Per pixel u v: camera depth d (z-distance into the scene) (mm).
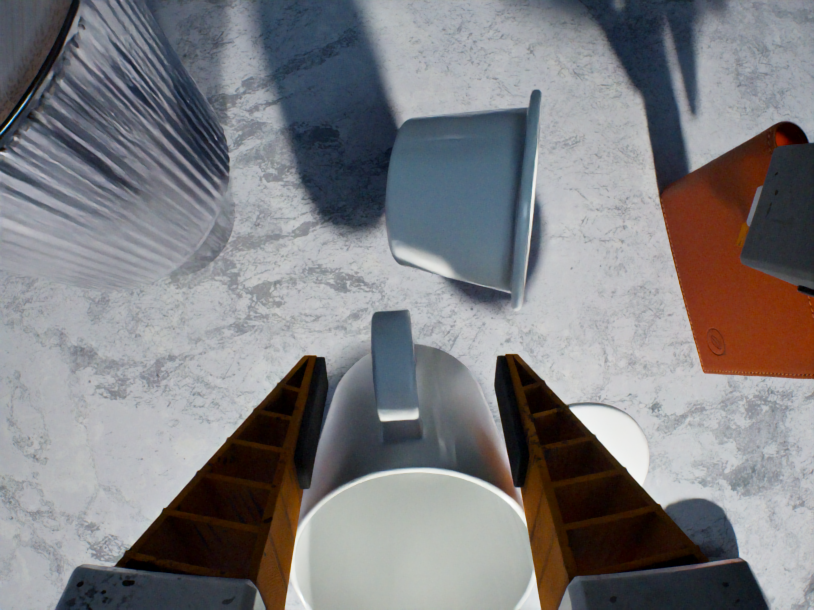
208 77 271
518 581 118
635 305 276
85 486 247
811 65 301
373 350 107
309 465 103
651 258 279
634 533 83
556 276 274
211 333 259
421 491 180
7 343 251
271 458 96
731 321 240
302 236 267
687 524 267
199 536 82
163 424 254
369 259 268
